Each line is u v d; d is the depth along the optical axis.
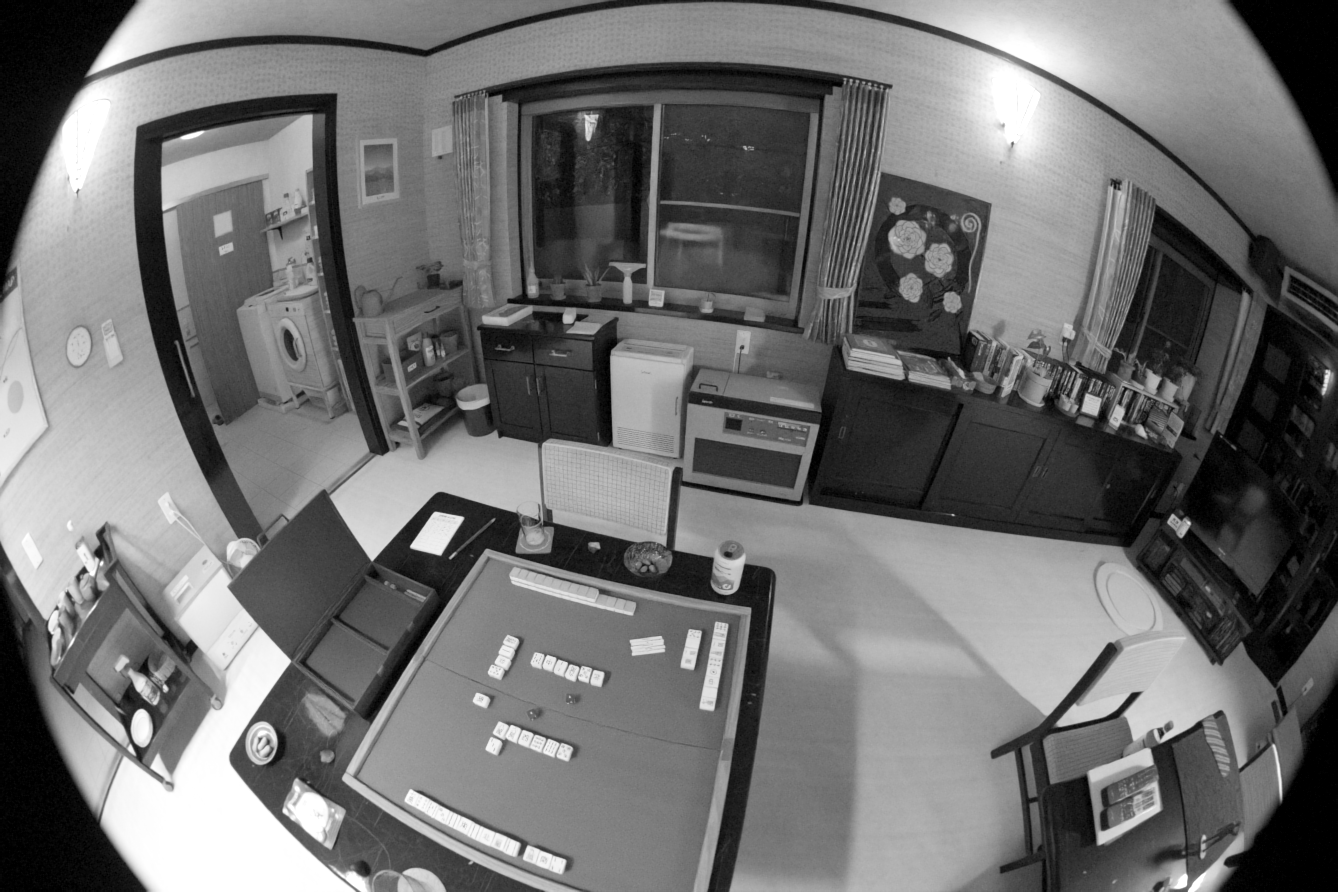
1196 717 0.622
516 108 1.783
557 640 0.777
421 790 0.464
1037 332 1.494
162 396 0.757
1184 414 1.569
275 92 0.808
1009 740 0.969
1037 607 1.459
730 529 1.917
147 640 0.569
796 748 1.076
